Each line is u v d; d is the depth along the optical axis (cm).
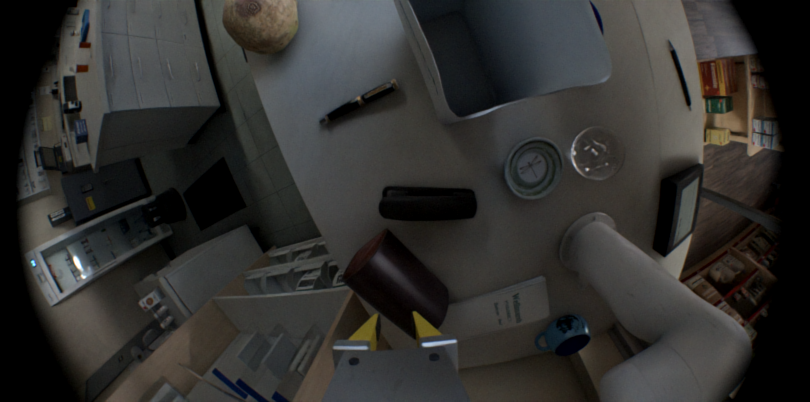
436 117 29.1
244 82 120.5
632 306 15.8
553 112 25.7
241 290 123.2
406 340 47.7
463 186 32.0
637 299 15.5
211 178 154.9
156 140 99.4
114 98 49.0
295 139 33.7
